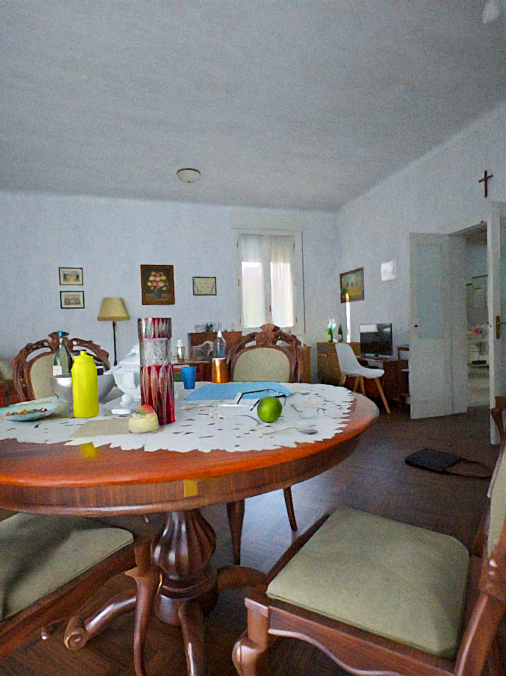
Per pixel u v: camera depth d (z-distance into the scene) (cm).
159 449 84.2
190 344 561.5
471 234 462.6
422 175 457.0
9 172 463.8
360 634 72.1
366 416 108.5
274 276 632.5
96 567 95.8
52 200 537.3
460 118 376.4
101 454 82.0
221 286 609.8
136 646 108.0
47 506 77.2
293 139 406.8
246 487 82.2
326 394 146.2
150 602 107.4
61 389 136.4
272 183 527.0
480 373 769.5
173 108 343.3
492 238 311.0
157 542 130.1
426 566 82.5
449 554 87.9
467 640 62.6
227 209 609.6
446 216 424.0
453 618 71.3
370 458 295.4
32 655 122.8
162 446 86.0
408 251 407.8
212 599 131.4
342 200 607.4
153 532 196.3
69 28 250.3
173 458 77.8
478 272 930.8
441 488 237.1
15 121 355.3
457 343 433.2
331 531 99.7
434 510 209.4
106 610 127.2
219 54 278.4
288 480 86.9
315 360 660.0
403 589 76.2
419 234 409.4
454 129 396.5
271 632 80.0
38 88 309.4
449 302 422.5
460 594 78.7
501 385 316.7
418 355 412.4
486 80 318.7
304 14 245.5
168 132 384.0
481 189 379.4
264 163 462.9
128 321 570.0
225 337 581.6
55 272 540.4
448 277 421.5
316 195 580.5
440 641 67.6
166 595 126.9
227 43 268.0
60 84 305.5
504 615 132.8
